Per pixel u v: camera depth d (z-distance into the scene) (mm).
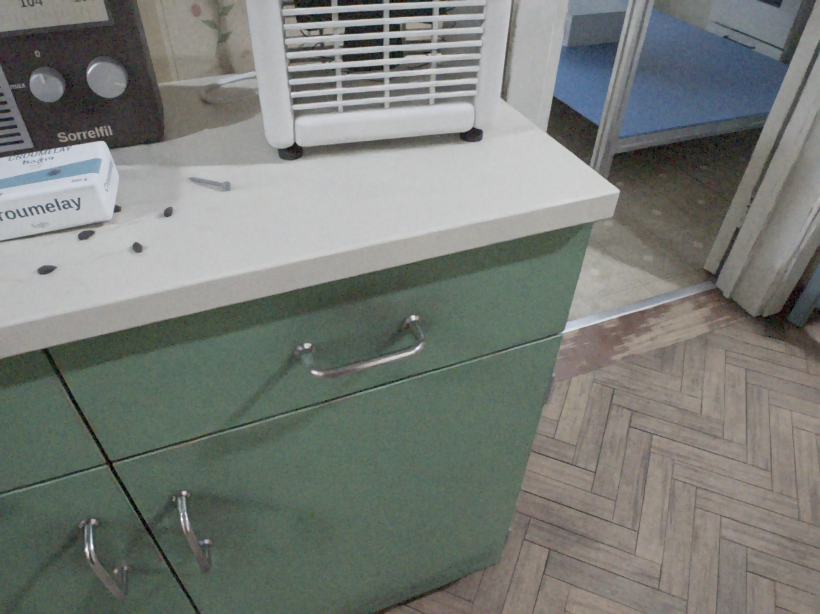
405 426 609
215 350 448
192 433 496
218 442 516
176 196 464
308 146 502
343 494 648
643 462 1217
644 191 2057
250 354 464
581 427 1284
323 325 474
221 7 623
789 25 2608
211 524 591
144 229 429
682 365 1427
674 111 2010
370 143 538
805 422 1298
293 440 554
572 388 1367
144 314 385
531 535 1094
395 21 448
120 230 428
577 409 1321
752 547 1076
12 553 507
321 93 472
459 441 669
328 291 453
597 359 1439
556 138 2360
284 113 474
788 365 1432
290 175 491
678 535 1095
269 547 662
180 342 430
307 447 569
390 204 459
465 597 1006
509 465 755
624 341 1487
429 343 538
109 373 423
